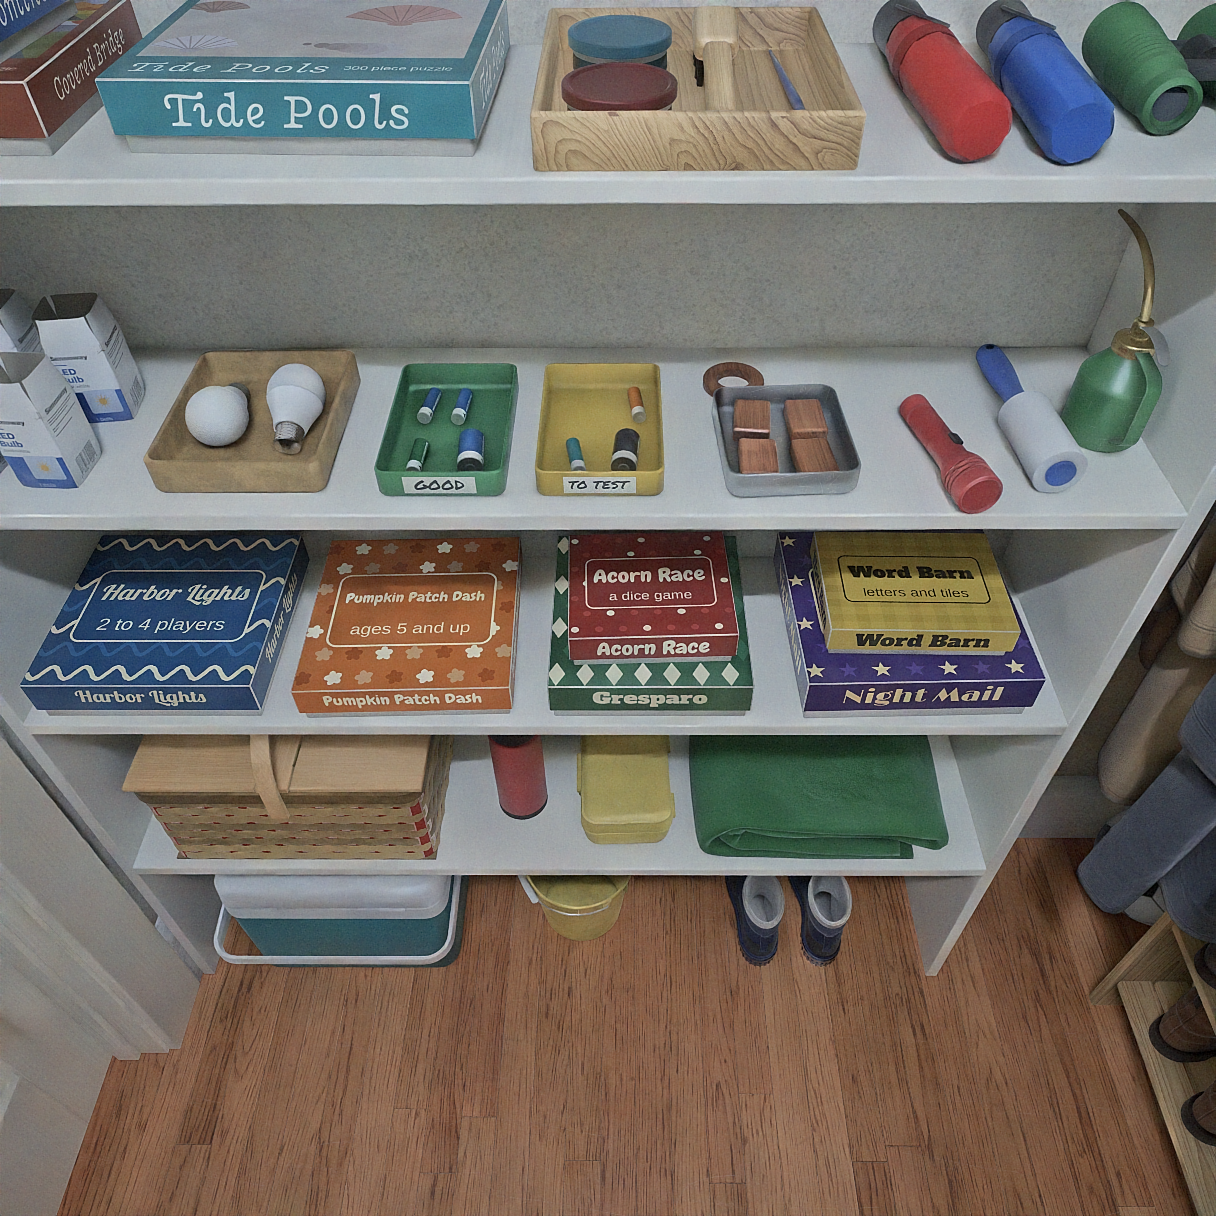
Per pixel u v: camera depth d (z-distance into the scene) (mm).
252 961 1553
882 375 1080
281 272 1059
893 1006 1682
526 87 813
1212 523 1074
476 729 1173
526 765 1383
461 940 1763
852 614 1126
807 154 683
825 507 925
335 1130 1551
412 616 1213
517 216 1012
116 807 1392
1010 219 1012
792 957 1744
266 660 1180
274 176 691
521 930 1781
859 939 1766
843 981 1713
